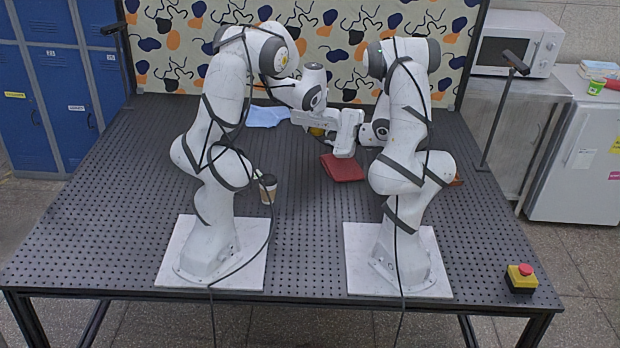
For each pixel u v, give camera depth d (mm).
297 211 1684
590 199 2845
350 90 2360
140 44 2229
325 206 1716
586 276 2650
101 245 1495
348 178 1846
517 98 2475
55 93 2697
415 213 1342
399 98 1238
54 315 2242
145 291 1362
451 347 2222
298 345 2182
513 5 2803
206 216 1349
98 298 1397
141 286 1373
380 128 1668
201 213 1350
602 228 2999
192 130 1254
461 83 2304
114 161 1868
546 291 1447
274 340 2196
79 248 1479
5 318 2215
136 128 2080
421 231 1619
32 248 1468
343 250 1538
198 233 1392
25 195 2934
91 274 1397
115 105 2731
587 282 2614
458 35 2196
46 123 2814
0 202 2869
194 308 2316
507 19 2571
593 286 2592
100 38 2503
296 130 2148
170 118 2169
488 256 1555
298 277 1433
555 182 2780
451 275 1477
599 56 2969
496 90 2458
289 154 1983
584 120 2540
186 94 2374
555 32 2446
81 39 2509
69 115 2778
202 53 2252
